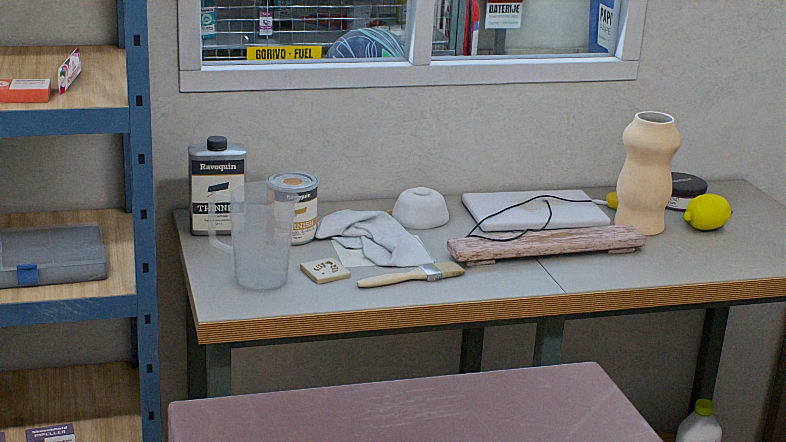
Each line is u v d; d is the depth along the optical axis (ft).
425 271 6.874
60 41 7.078
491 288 6.818
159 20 7.184
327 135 7.786
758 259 7.406
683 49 8.233
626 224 7.695
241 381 8.383
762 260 7.394
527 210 7.796
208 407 1.178
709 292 7.075
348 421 1.167
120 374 7.882
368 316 6.508
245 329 6.337
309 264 6.915
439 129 7.985
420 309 6.580
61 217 7.392
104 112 5.995
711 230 7.817
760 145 8.737
